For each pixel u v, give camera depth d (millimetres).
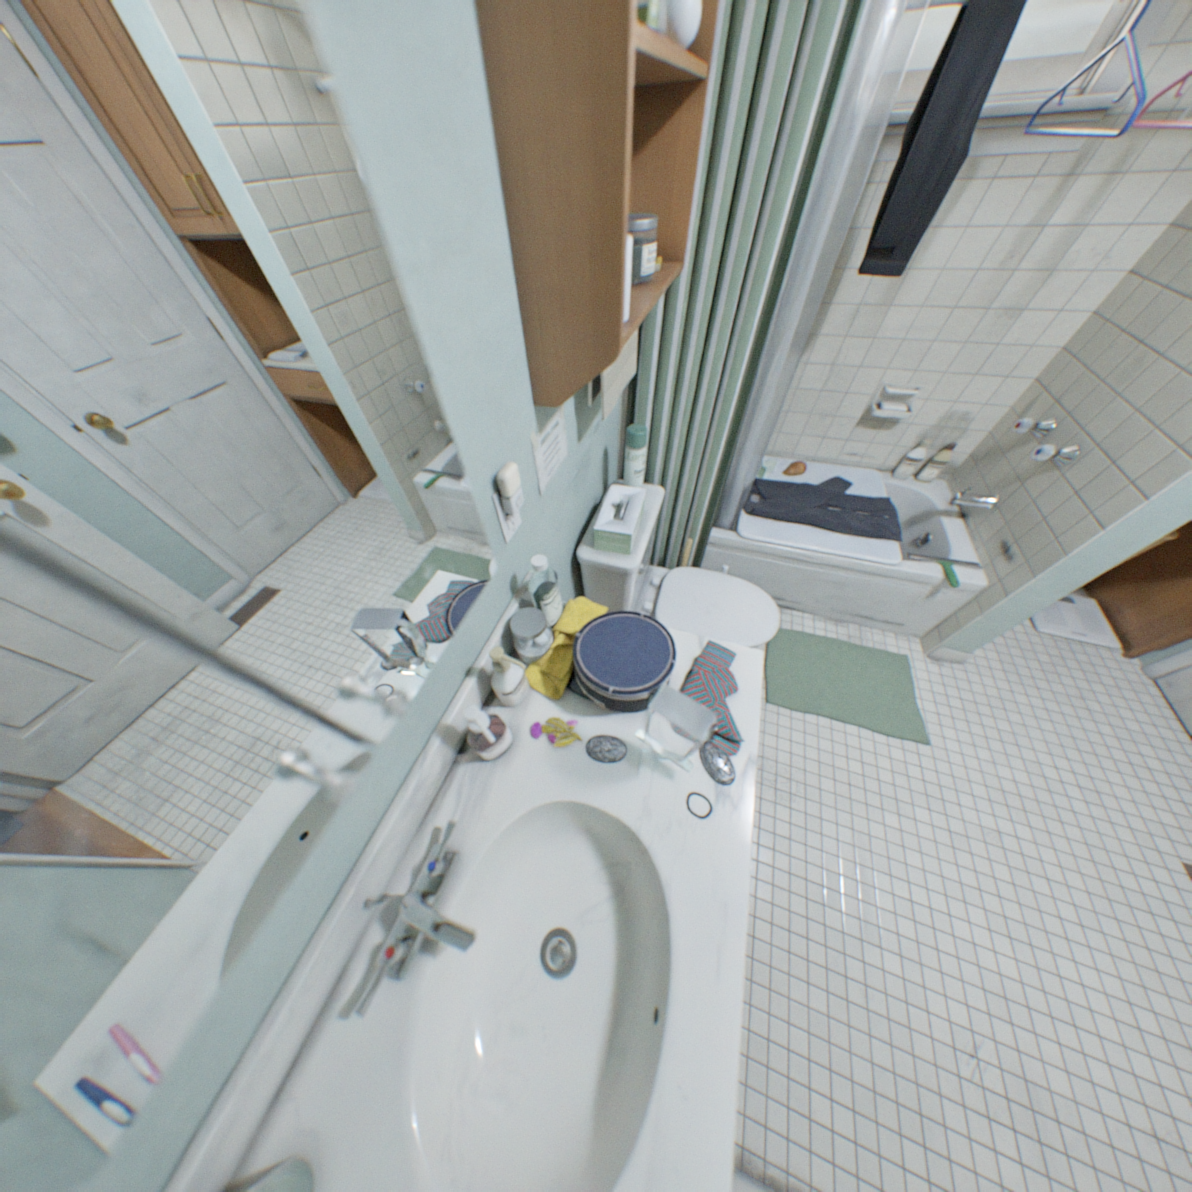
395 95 323
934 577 1459
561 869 679
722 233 857
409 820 591
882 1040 988
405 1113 437
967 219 1221
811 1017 1019
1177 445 955
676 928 526
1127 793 1307
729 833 593
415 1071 463
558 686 739
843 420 1777
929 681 1599
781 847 1261
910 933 1113
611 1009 565
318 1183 410
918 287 1371
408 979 507
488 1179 436
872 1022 1008
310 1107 443
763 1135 905
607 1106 489
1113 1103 908
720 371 1071
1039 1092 923
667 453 1309
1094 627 1690
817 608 1797
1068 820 1267
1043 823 1266
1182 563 1519
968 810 1300
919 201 1006
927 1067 956
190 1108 371
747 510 1715
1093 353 1242
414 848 602
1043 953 1073
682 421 1203
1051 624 1711
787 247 903
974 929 1112
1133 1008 1000
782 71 672
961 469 1741
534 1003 578
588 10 354
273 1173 395
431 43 342
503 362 569
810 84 672
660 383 1140
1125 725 1448
